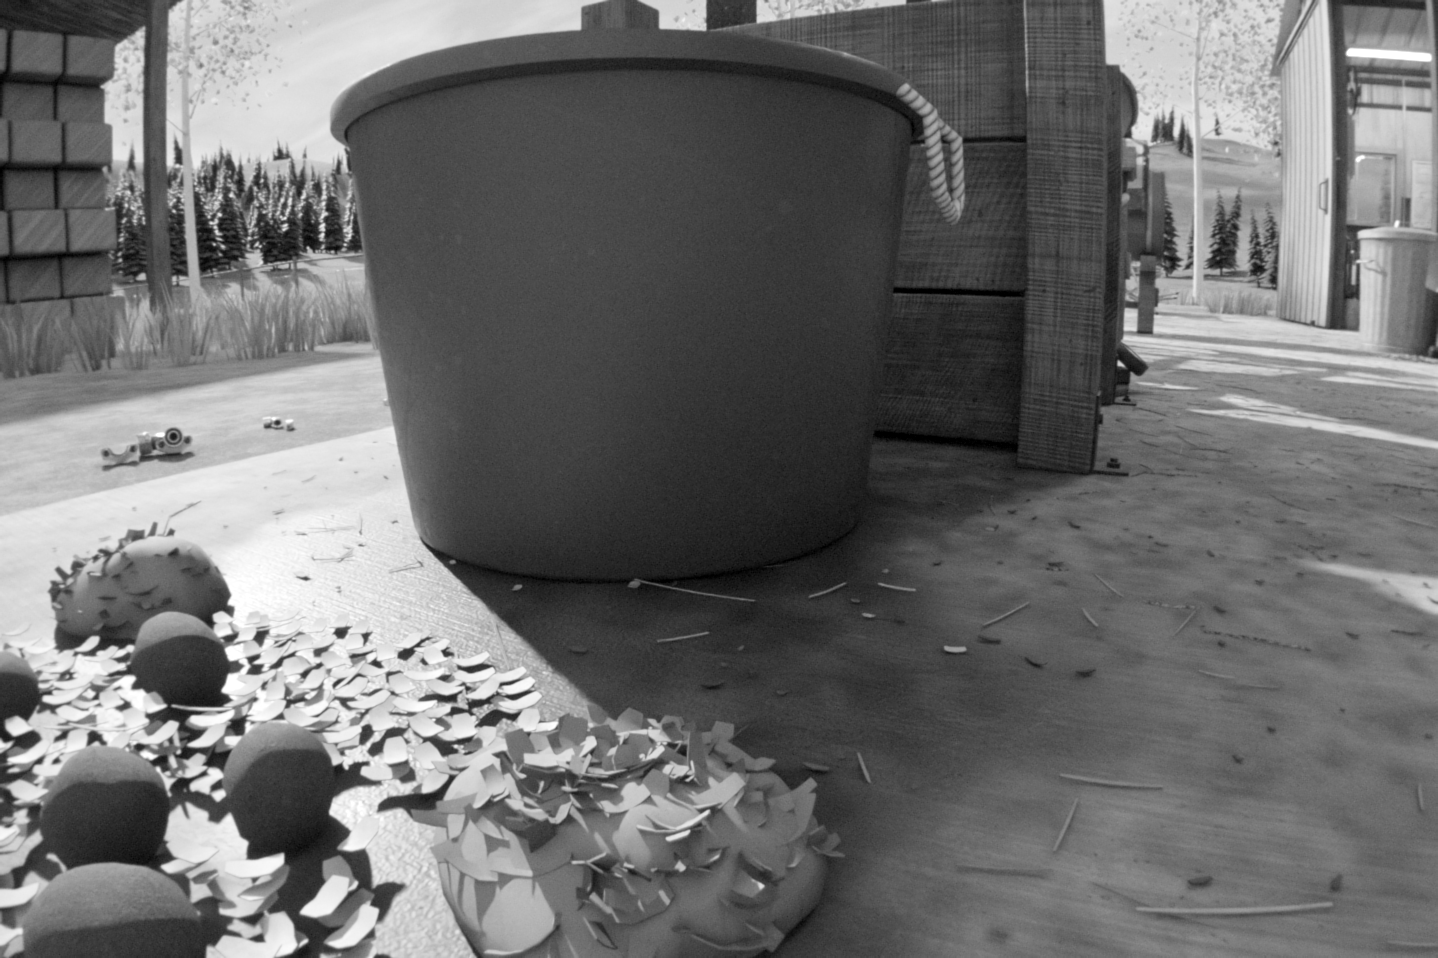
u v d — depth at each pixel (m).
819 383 0.584
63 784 0.238
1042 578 0.573
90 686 0.359
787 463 0.586
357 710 0.391
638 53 0.450
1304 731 0.344
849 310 0.588
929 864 0.282
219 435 1.185
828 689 0.422
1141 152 3.654
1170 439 1.091
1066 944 0.235
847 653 0.464
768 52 0.470
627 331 0.516
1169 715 0.374
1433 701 0.352
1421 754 0.308
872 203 0.579
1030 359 0.888
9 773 0.297
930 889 0.268
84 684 0.354
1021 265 0.951
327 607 0.523
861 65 0.511
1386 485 0.812
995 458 0.974
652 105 0.473
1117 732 0.363
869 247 0.590
